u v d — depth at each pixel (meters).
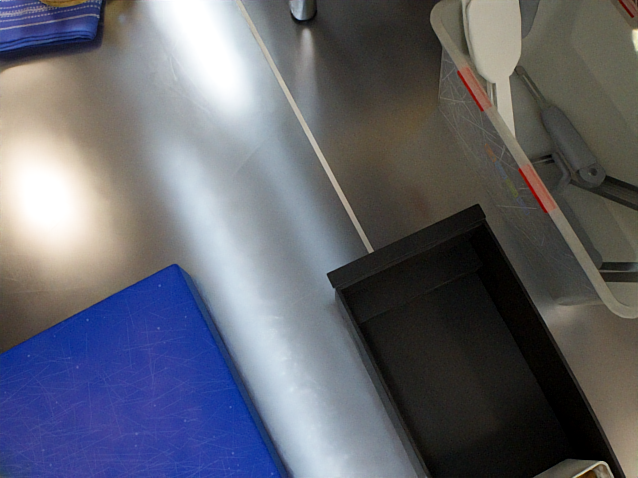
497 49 0.520
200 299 0.575
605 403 0.556
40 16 0.667
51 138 0.636
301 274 0.592
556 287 0.548
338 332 0.577
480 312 0.576
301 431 0.553
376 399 0.559
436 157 0.625
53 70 0.659
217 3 0.678
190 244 0.602
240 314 0.582
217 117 0.640
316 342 0.574
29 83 0.655
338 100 0.644
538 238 0.531
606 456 0.473
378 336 0.571
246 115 0.640
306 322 0.580
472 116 0.541
